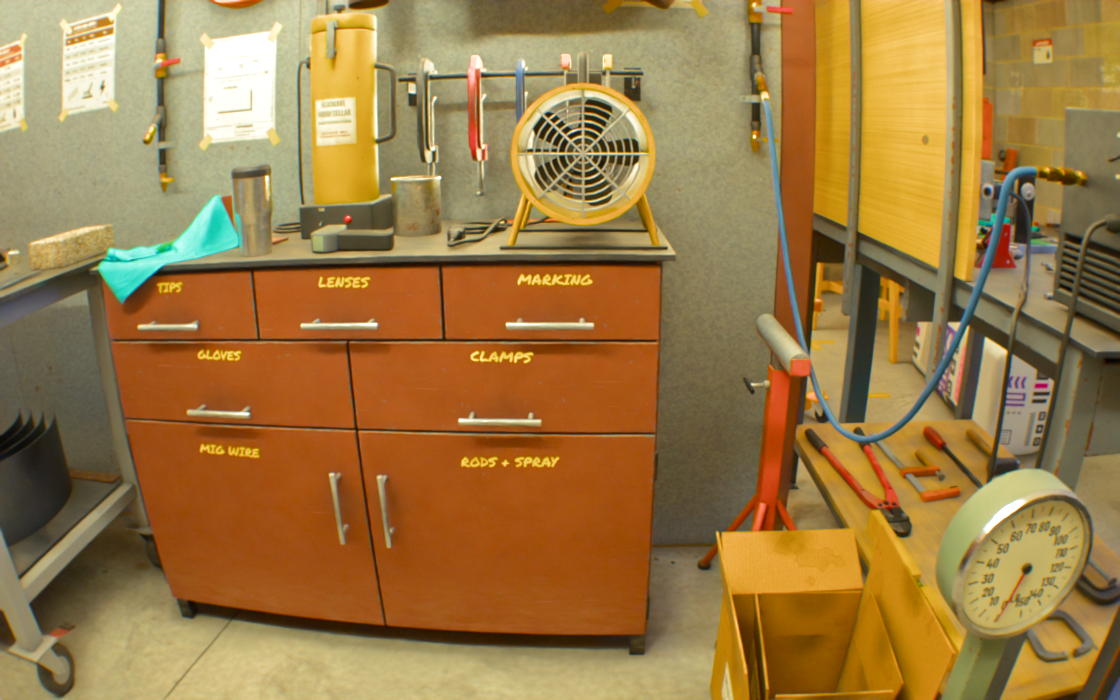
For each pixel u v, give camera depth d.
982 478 1.832
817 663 1.323
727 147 1.680
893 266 1.415
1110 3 2.966
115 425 1.615
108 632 1.477
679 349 1.828
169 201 1.745
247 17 1.602
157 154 1.708
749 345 1.820
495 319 1.321
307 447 1.408
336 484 1.389
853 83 1.504
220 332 1.343
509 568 1.474
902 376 3.335
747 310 1.794
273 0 1.590
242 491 1.446
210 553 1.500
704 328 1.811
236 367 1.363
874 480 1.872
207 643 1.508
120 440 1.627
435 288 1.307
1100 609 1.191
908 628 1.094
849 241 1.608
